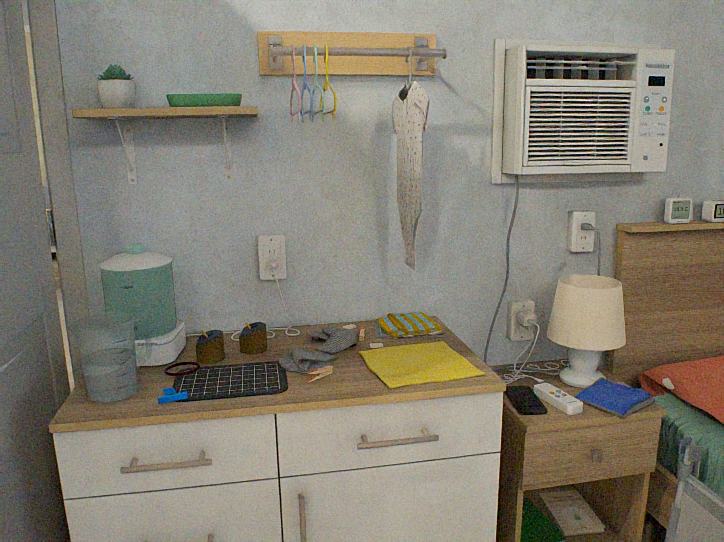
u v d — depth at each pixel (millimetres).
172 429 1112
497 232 1672
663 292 1755
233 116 1407
